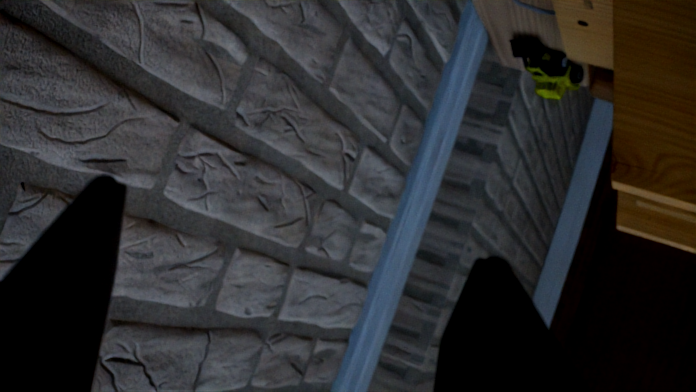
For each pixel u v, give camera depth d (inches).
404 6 26.60
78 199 2.35
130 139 15.21
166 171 16.91
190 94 16.84
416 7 27.34
